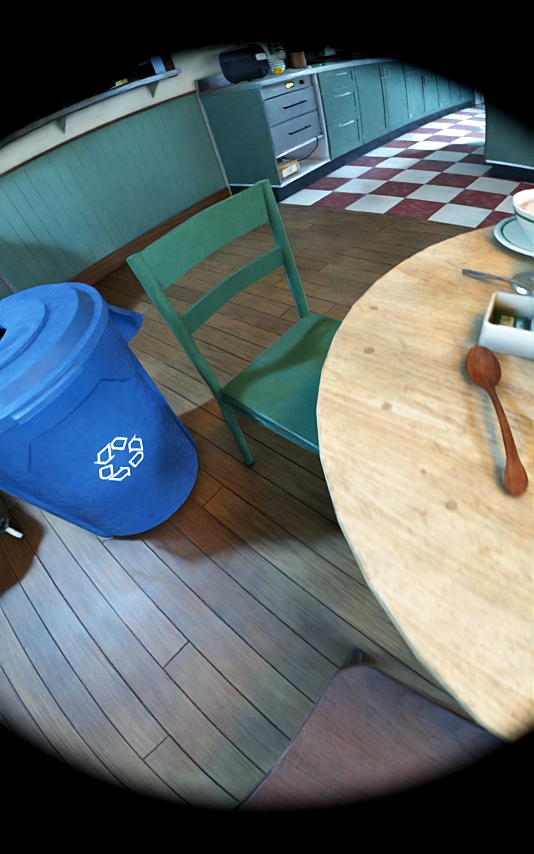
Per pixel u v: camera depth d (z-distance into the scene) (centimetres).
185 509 124.0
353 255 200.7
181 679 91.4
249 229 80.4
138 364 100.3
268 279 203.8
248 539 112.4
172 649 96.8
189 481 124.1
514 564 28.3
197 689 89.1
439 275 53.9
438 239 194.1
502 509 31.3
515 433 35.4
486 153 226.1
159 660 95.5
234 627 97.4
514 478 31.5
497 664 24.2
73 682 95.4
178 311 203.9
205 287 214.0
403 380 42.8
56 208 213.0
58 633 105.7
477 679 24.0
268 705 83.6
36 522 134.6
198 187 276.0
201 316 80.9
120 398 87.3
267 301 190.2
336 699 47.1
